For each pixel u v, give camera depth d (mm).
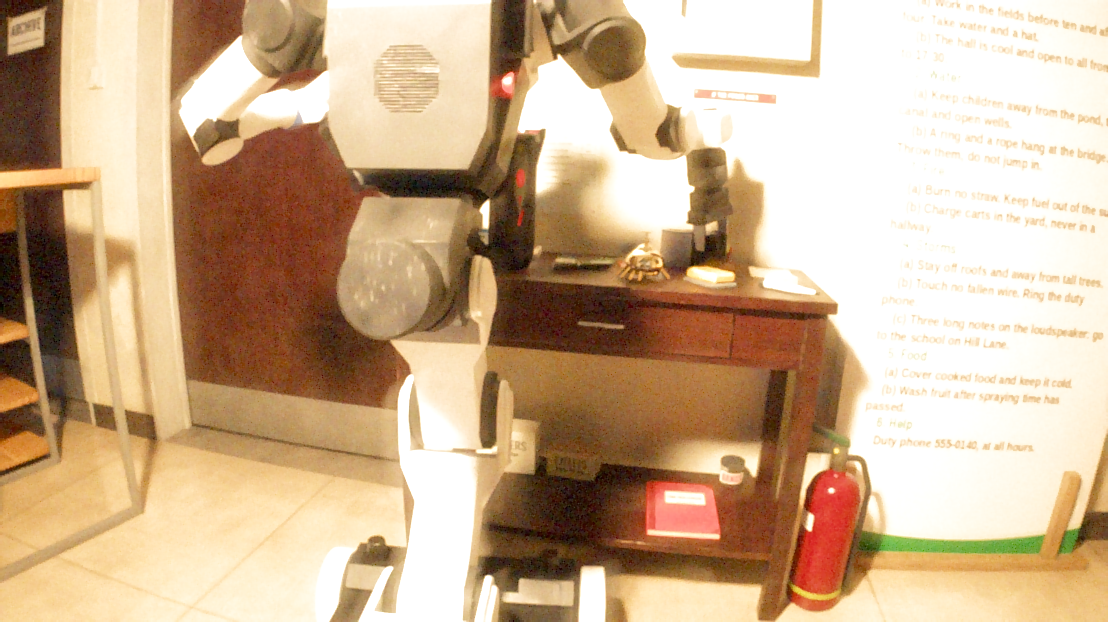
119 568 1383
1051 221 1381
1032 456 1498
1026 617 1332
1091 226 1363
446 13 702
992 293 1439
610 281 1322
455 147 751
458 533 1045
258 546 1576
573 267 1448
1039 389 1463
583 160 1666
